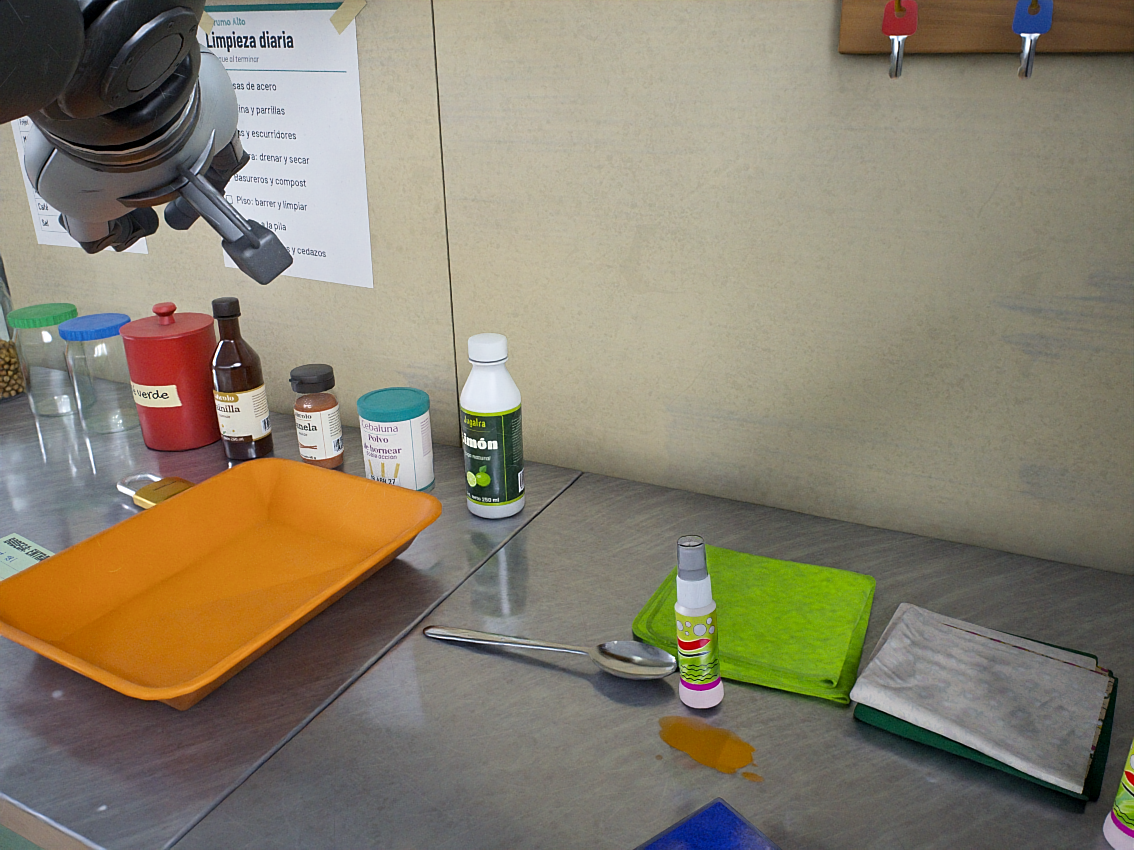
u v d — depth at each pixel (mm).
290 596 702
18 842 574
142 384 954
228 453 954
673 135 754
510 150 827
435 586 717
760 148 726
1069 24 589
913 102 664
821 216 723
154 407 960
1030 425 707
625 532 793
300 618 635
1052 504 720
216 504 797
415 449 849
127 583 710
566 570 736
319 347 1021
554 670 615
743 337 789
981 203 667
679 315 809
